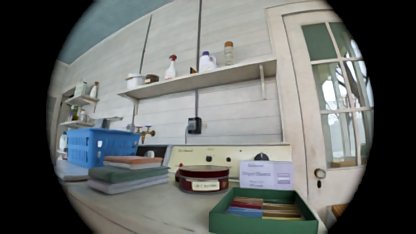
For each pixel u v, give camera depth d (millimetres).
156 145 966
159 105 1291
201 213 299
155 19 1641
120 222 254
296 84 876
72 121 1500
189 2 1464
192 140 1082
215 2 1309
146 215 273
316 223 171
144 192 432
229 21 1189
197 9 1384
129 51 1702
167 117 1225
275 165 445
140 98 1387
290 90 866
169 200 374
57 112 2366
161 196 404
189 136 1100
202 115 1094
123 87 1578
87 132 637
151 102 1340
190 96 1177
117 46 1871
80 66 2345
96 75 1945
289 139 812
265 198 363
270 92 931
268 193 363
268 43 1007
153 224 239
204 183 442
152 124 1276
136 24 1802
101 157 653
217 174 457
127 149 783
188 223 252
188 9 1440
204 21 1304
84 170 570
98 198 333
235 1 1215
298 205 302
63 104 2516
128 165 434
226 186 481
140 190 450
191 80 1021
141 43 1633
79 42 2043
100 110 1686
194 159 812
